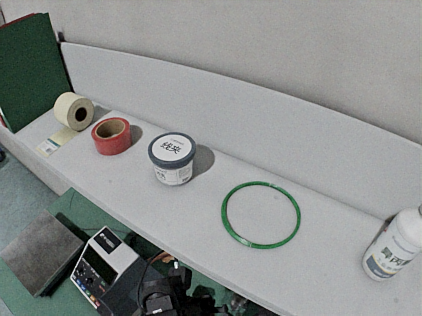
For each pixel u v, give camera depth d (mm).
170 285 471
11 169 2566
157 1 514
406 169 414
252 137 582
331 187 541
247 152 618
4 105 666
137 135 714
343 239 481
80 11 654
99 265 851
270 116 522
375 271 399
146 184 587
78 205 1211
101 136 688
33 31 657
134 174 609
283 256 461
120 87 729
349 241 477
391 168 432
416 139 394
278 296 408
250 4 422
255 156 612
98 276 842
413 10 284
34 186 2395
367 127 418
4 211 2153
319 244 476
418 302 370
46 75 763
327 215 524
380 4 308
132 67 651
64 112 667
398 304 374
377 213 508
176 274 530
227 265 451
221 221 519
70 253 937
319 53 412
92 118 751
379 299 386
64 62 816
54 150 670
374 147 431
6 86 650
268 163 603
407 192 438
